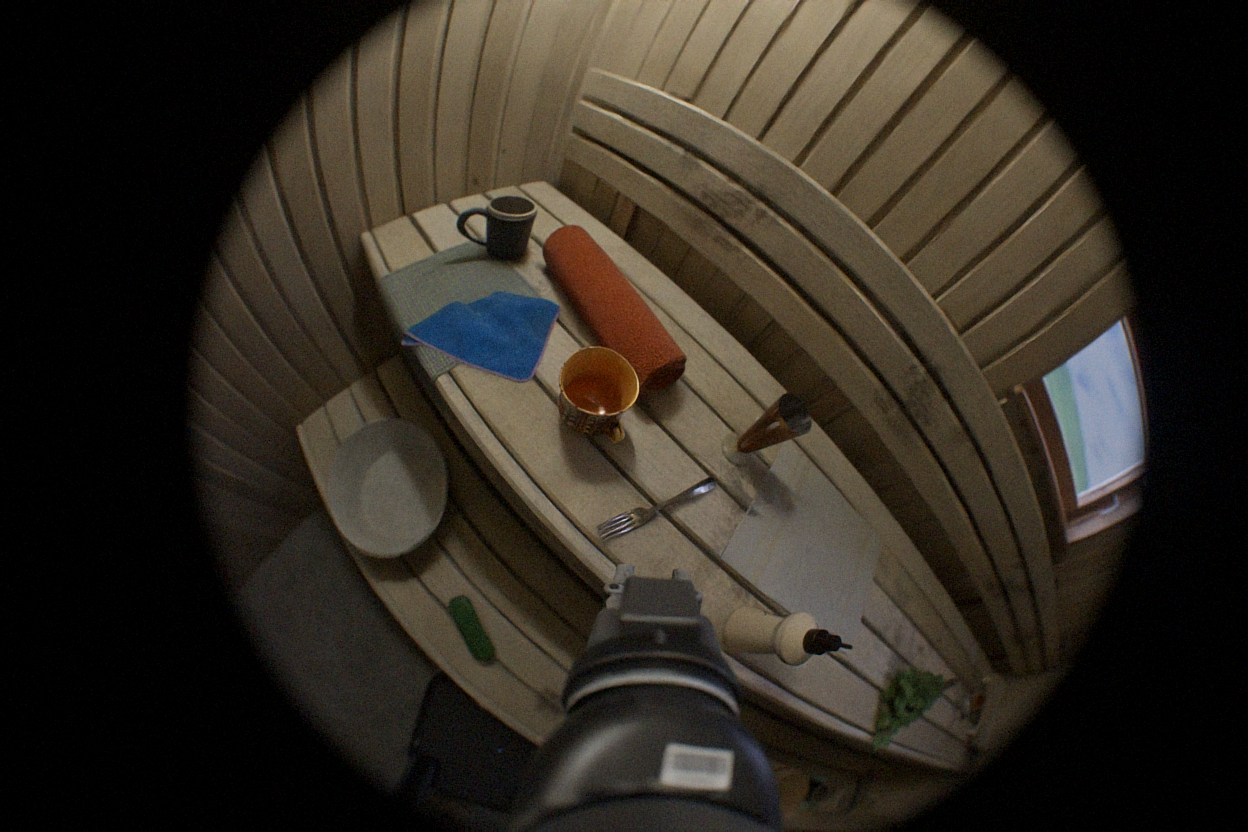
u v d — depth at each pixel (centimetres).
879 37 16.5
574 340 50.8
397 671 59.5
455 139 40.6
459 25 17.5
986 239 27.2
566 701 7.7
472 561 60.6
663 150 48.4
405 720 48.9
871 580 50.2
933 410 45.3
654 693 6.8
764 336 67.2
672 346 44.6
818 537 49.8
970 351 38.4
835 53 22.8
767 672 34.5
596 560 34.8
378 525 52.4
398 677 58.3
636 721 5.4
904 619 49.3
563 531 34.9
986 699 39.5
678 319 61.6
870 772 53.5
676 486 44.1
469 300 43.4
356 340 56.5
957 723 37.2
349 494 48.4
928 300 36.9
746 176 43.8
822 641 23.7
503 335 42.4
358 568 71.4
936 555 63.5
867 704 35.6
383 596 45.4
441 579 54.9
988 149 18.5
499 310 42.6
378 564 48.4
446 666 44.6
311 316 39.2
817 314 52.2
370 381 65.9
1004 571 44.1
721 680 8.0
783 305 55.0
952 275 34.6
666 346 43.9
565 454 39.7
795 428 43.1
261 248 18.8
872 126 28.7
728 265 57.1
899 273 38.0
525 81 39.0
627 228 68.6
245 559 33.5
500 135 48.4
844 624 42.8
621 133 50.0
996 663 58.0
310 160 17.7
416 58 18.3
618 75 43.5
